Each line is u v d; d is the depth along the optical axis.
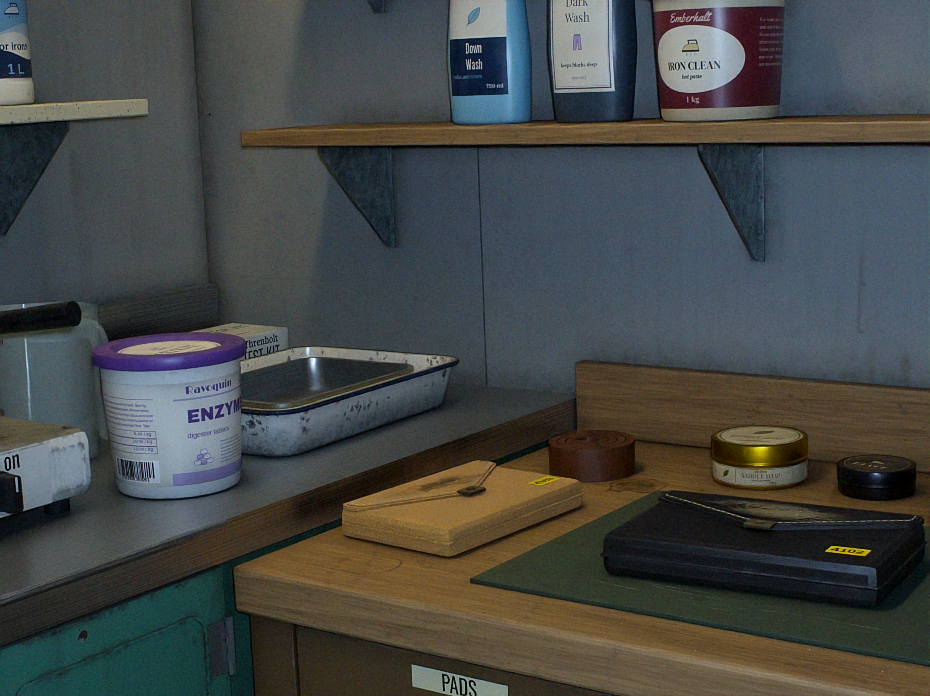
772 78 1.489
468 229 1.830
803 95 1.569
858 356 1.580
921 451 1.532
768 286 1.624
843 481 1.467
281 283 2.011
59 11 1.853
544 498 1.419
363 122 1.894
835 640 1.093
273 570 1.315
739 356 1.656
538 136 1.561
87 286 1.916
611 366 1.721
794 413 1.604
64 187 1.878
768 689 1.053
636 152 1.687
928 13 1.483
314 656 1.307
